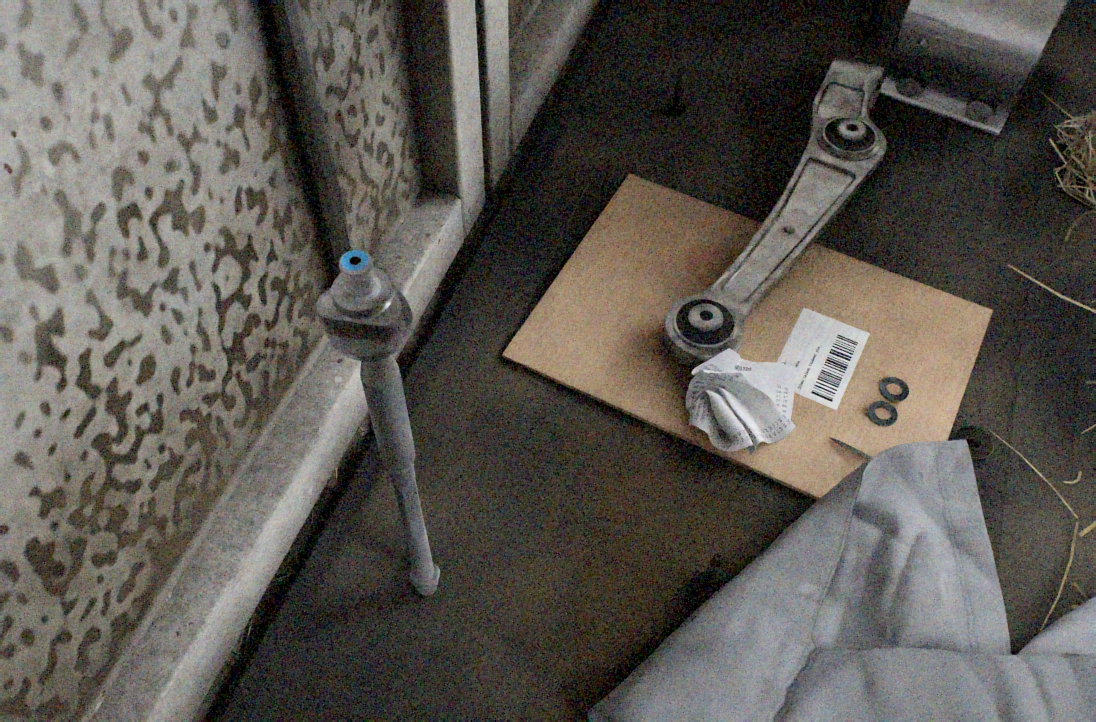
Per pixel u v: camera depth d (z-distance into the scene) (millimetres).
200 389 512
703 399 654
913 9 779
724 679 536
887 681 532
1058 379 685
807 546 586
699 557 604
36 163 357
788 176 801
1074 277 740
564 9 864
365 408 668
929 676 530
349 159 598
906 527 599
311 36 514
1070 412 670
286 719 549
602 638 574
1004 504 628
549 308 713
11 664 429
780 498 631
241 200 495
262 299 547
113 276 417
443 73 641
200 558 560
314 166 538
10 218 353
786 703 534
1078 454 649
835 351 692
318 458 615
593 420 663
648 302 717
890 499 615
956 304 717
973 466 645
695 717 519
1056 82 871
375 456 648
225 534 569
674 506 625
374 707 553
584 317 709
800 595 573
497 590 594
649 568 600
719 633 554
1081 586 595
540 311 712
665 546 609
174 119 426
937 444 624
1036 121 843
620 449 651
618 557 606
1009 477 639
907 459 620
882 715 528
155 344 462
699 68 883
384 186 661
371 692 558
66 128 366
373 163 635
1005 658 531
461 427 660
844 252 754
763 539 614
